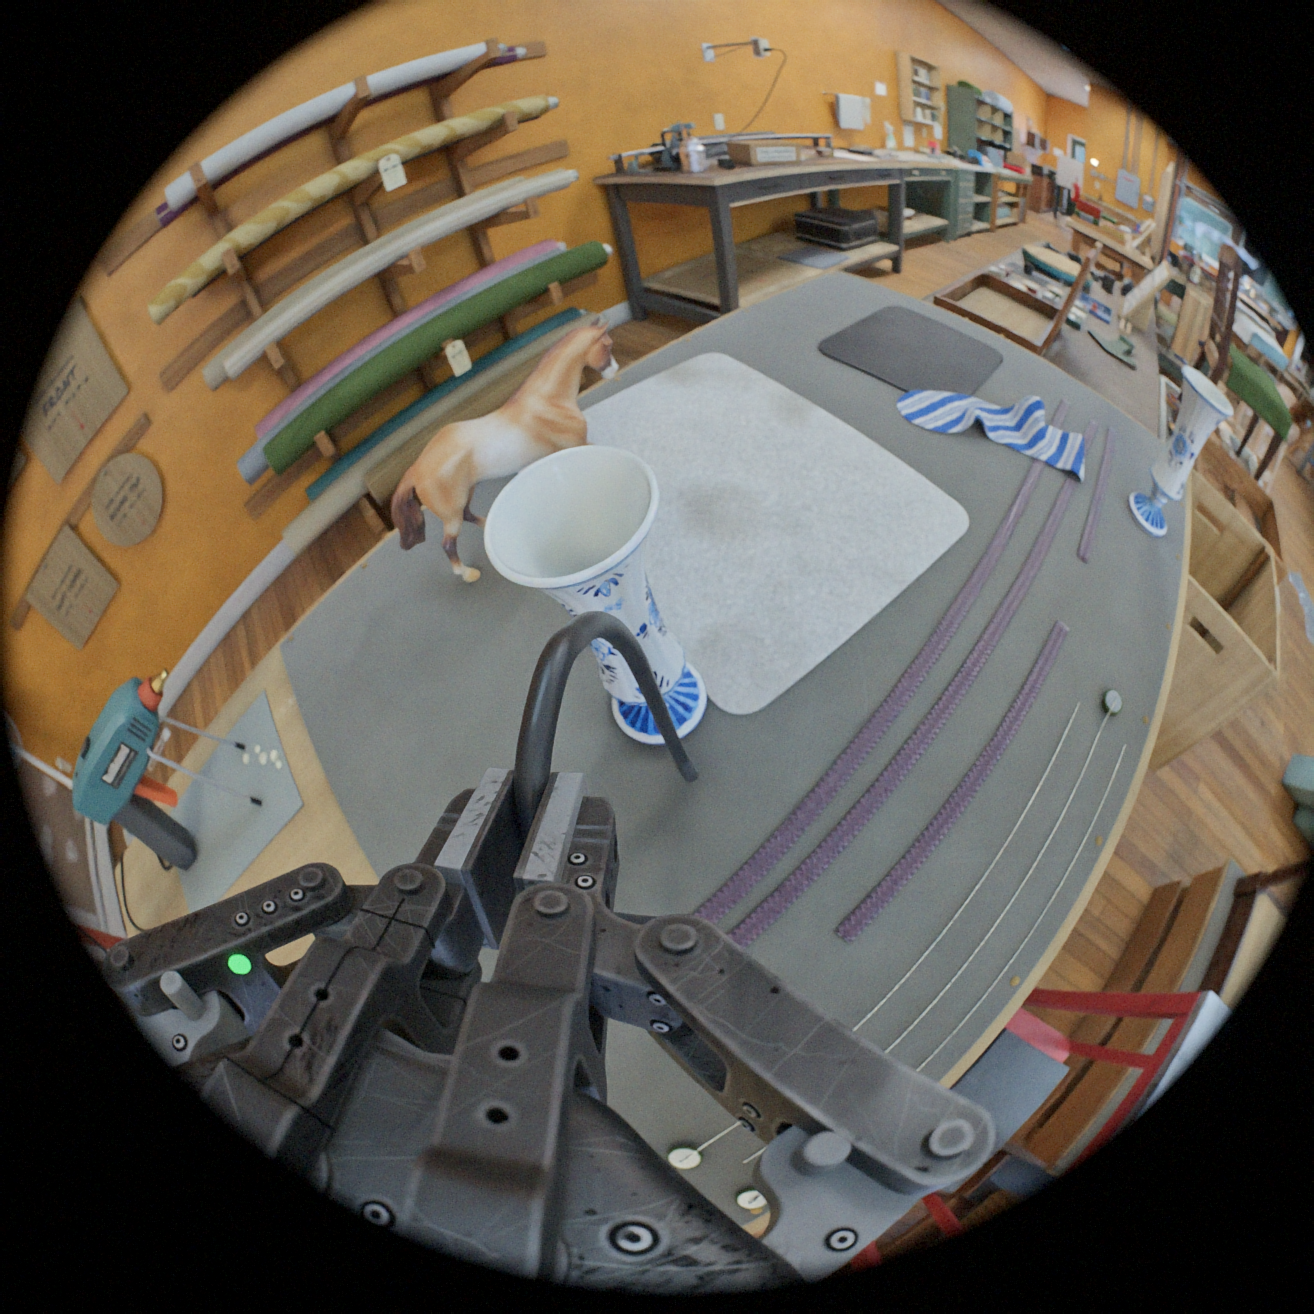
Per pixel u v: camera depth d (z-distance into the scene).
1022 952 0.217
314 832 0.322
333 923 0.059
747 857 0.289
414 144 0.845
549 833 0.086
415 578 0.443
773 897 0.272
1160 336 1.981
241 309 1.052
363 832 0.316
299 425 1.203
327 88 0.642
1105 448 0.439
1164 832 0.842
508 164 1.431
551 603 0.407
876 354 0.550
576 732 0.347
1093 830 0.248
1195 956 0.408
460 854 0.078
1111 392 0.767
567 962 0.056
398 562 0.458
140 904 0.255
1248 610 0.660
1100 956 0.723
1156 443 0.444
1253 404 0.761
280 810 0.331
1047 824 0.261
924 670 0.336
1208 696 0.651
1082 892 0.230
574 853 0.087
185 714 1.480
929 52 1.951
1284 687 0.871
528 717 0.106
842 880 0.273
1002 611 0.351
